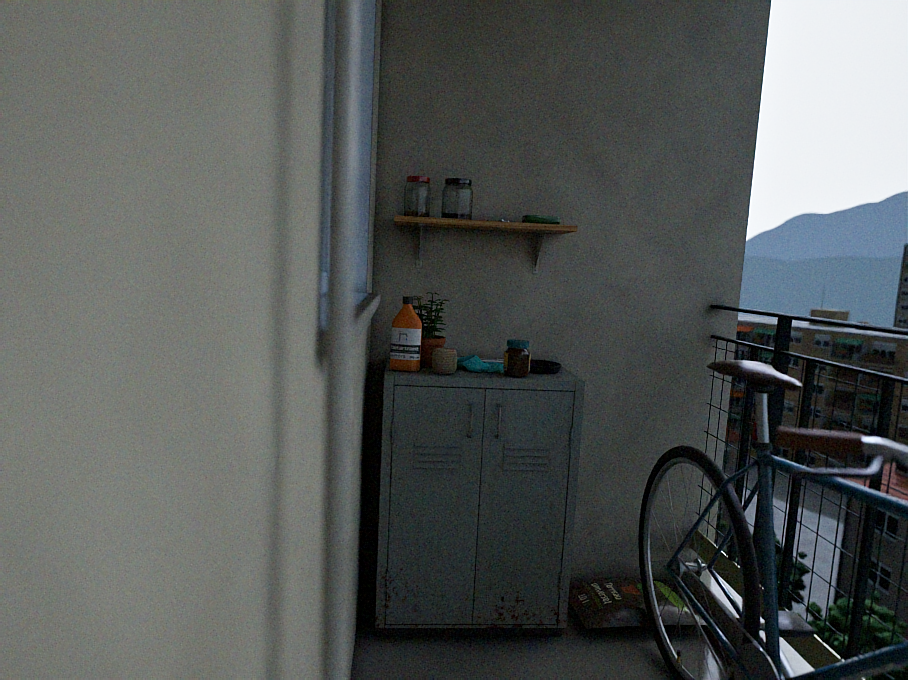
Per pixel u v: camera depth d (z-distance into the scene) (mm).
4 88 159
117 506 234
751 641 1450
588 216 2173
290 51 533
